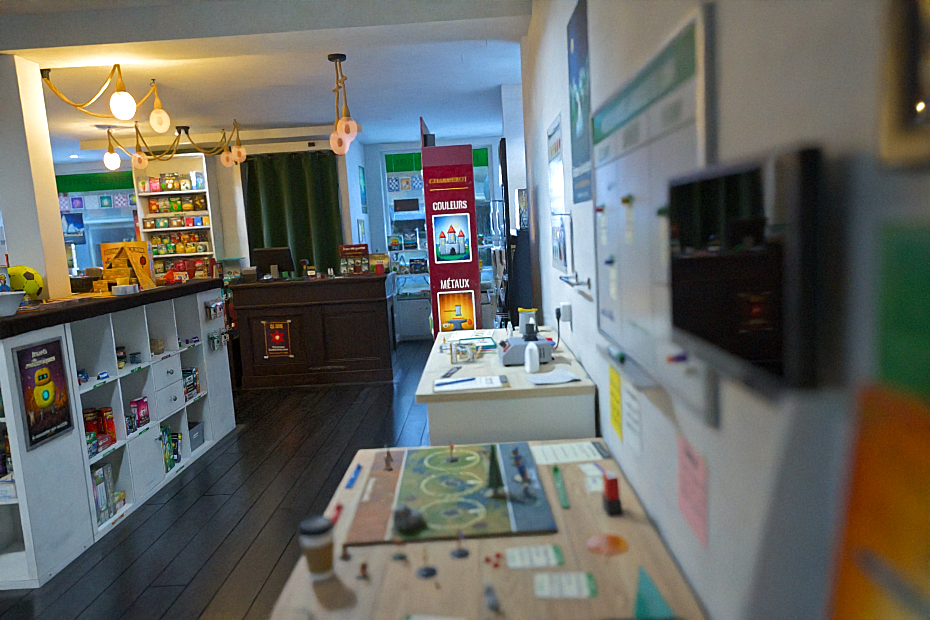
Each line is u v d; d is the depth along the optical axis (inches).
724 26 34.20
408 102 235.72
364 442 175.89
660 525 53.31
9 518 124.51
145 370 150.54
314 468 158.51
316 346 246.96
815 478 19.84
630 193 54.94
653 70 46.00
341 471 155.43
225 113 235.83
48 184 147.58
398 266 343.84
